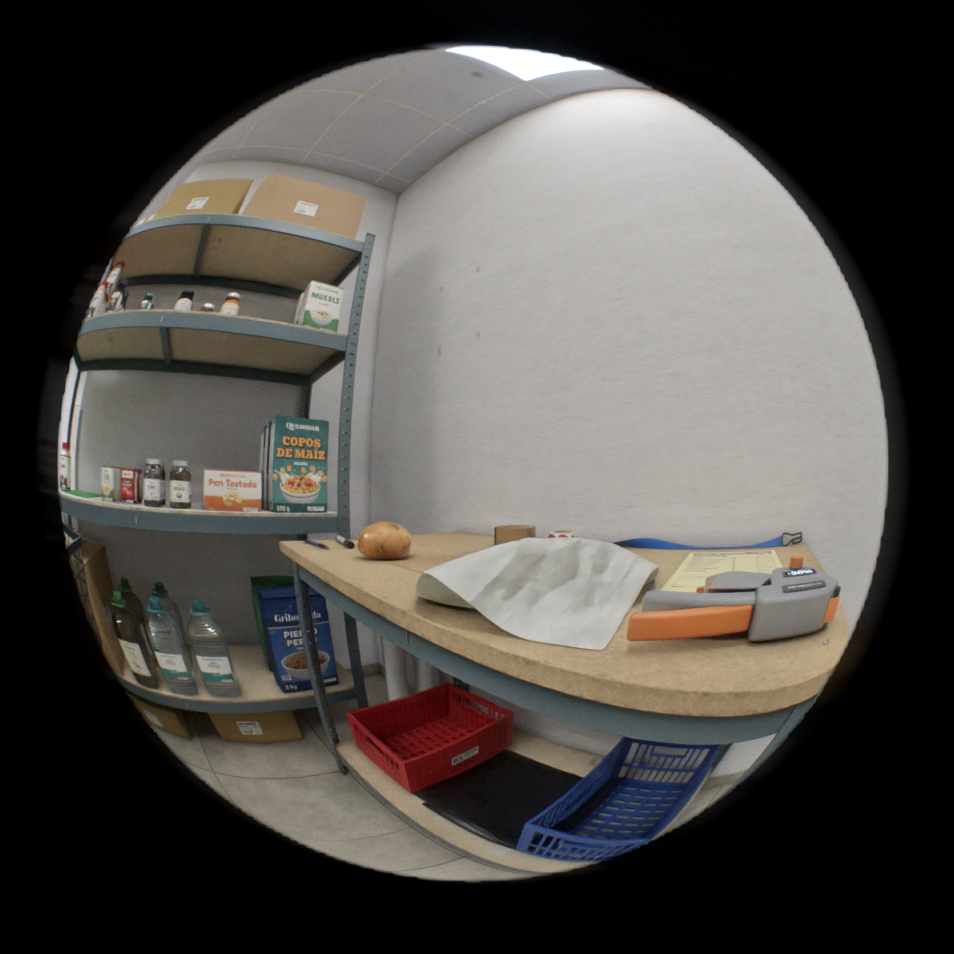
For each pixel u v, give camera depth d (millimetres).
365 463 1718
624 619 324
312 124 923
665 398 753
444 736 909
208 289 1092
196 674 727
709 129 340
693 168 550
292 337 970
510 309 1118
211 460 1172
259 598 930
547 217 1002
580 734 808
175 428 1040
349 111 910
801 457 480
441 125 1199
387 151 1396
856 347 264
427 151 1446
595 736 769
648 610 283
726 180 470
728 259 574
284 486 972
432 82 760
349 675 1100
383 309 1757
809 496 457
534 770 706
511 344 1111
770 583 210
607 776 570
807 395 459
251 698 748
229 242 880
